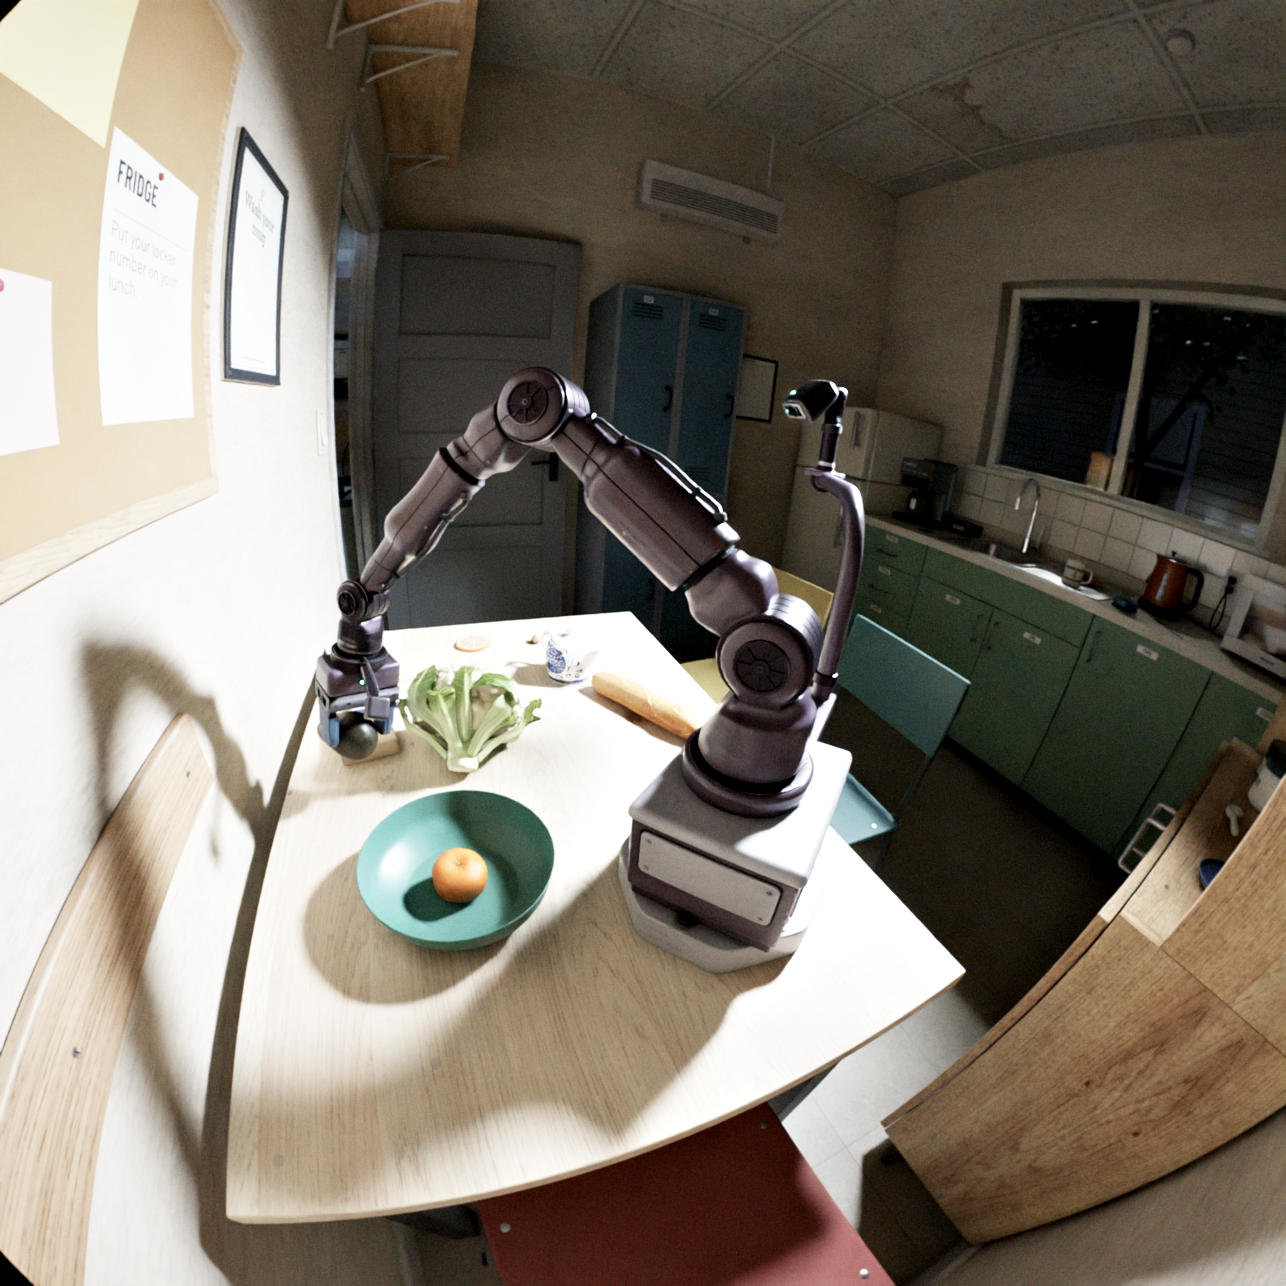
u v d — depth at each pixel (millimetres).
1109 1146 316
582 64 1467
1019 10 720
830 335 2655
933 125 1565
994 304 2051
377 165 1244
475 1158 263
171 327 332
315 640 993
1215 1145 204
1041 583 1585
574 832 625
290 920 425
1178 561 1303
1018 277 1880
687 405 2060
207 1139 221
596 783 718
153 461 341
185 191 281
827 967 462
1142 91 798
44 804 190
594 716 880
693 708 934
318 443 1024
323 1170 220
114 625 301
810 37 1172
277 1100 258
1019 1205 396
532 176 1744
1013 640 1744
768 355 2571
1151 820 620
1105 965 392
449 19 600
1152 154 1054
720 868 411
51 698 214
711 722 446
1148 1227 190
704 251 2191
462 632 1141
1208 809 531
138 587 341
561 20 1162
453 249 1672
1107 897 1291
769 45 1264
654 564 420
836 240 2400
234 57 253
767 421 2729
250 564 638
